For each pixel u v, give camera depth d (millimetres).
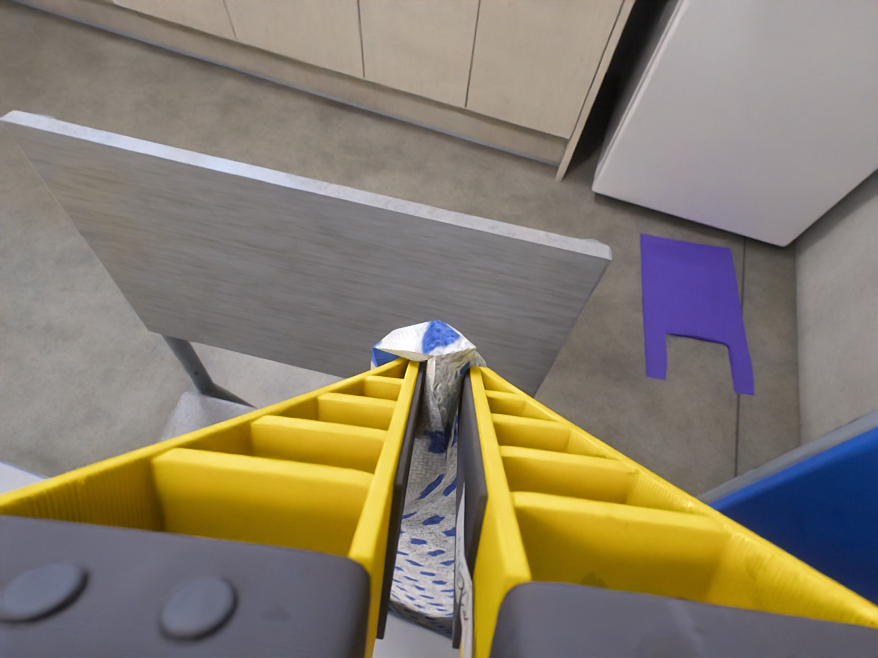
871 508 318
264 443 60
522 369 405
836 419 1026
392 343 94
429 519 136
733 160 1161
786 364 1201
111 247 393
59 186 347
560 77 1177
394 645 260
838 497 323
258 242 348
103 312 1138
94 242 392
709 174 1211
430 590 222
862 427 288
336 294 378
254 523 51
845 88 966
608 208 1407
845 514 334
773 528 382
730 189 1228
